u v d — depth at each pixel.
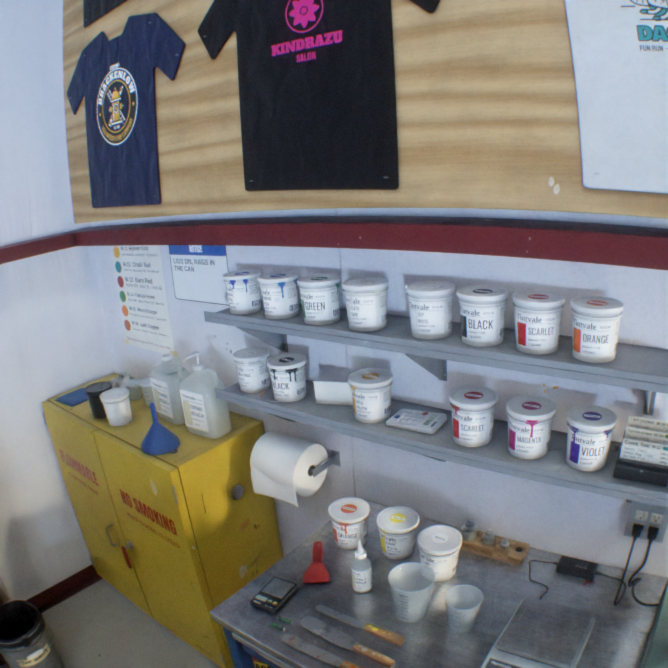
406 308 1.583
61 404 2.352
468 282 1.441
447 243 1.231
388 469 1.791
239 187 1.557
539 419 1.218
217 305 2.089
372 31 1.153
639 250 0.966
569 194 1.014
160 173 1.765
